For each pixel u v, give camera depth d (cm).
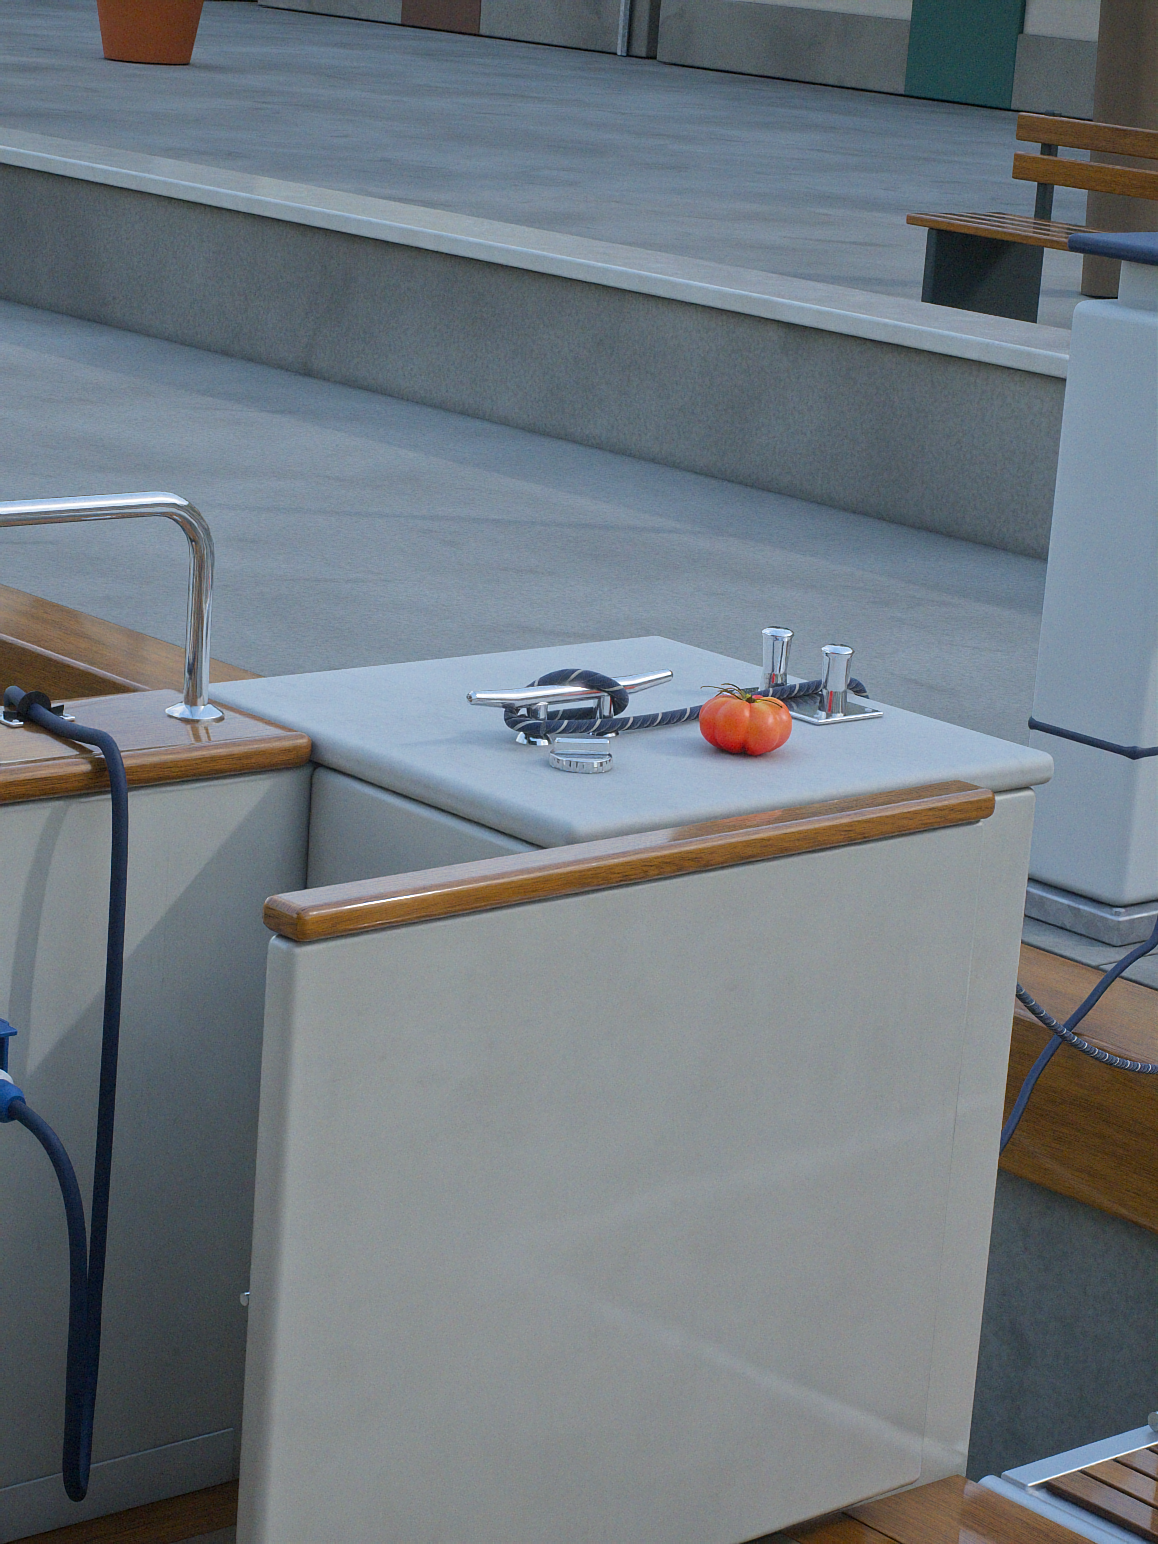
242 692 393.0
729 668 421.8
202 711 379.5
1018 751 392.1
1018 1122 560.6
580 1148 350.3
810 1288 377.6
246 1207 387.8
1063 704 622.7
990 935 392.6
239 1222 387.6
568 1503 360.2
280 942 322.0
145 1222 379.5
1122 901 619.4
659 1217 359.9
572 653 423.6
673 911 351.6
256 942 380.6
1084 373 611.8
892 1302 387.1
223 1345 390.0
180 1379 387.3
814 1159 373.5
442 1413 345.7
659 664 421.2
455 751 374.5
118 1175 375.9
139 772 364.4
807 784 371.6
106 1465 382.9
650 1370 364.0
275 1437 332.0
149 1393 385.0
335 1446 337.3
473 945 334.9
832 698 400.3
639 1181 356.8
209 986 378.0
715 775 372.5
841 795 372.6
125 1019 372.0
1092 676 617.3
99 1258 368.5
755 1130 366.5
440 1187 338.9
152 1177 378.8
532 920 339.2
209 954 377.0
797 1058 368.3
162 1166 379.3
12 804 357.8
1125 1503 405.3
